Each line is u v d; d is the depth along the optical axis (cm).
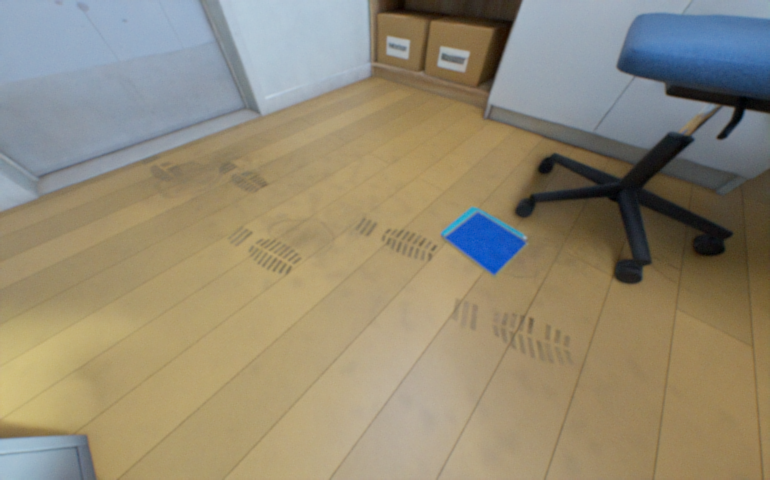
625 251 68.0
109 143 102.7
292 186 88.9
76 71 86.8
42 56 80.3
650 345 51.8
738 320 55.1
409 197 84.1
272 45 114.8
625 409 44.7
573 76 89.5
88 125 95.7
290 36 118.4
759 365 49.1
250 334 54.3
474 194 84.7
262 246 70.7
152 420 44.5
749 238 70.5
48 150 91.8
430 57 134.5
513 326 54.8
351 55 148.7
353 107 133.8
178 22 98.6
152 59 98.7
